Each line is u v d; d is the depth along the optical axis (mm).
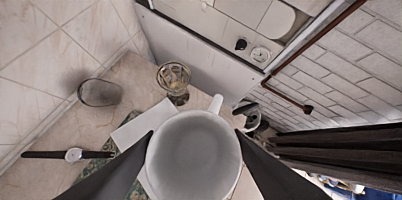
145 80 473
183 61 573
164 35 480
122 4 396
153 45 581
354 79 590
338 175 671
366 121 757
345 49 511
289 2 239
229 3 289
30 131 349
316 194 56
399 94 551
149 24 468
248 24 308
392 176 580
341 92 683
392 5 368
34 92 314
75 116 401
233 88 561
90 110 413
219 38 387
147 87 467
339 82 636
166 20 421
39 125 361
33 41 270
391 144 589
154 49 608
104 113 417
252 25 305
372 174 586
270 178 71
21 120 319
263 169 78
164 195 103
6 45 242
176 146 188
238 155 114
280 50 326
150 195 367
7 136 311
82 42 352
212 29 372
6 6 221
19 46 257
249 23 304
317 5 224
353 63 542
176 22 410
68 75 362
